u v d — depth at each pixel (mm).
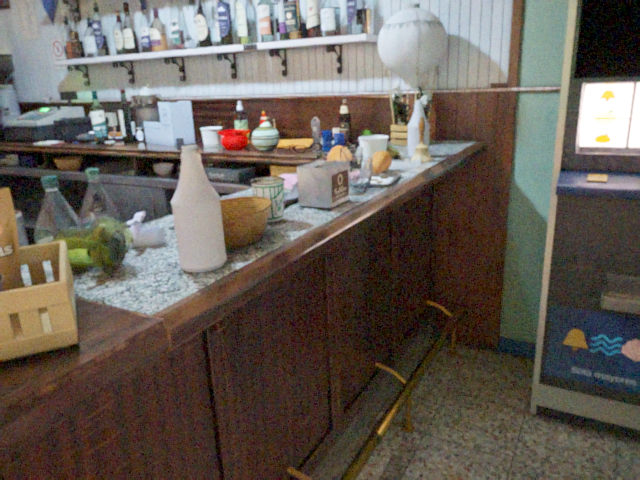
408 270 2330
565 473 1817
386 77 2510
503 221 2418
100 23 3168
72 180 3330
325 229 1119
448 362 2542
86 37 3251
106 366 633
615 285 1887
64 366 607
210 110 3071
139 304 770
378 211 1337
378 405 2173
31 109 3907
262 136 2321
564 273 1895
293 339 1493
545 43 2139
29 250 769
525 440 1986
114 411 948
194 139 2803
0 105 3672
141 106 3067
